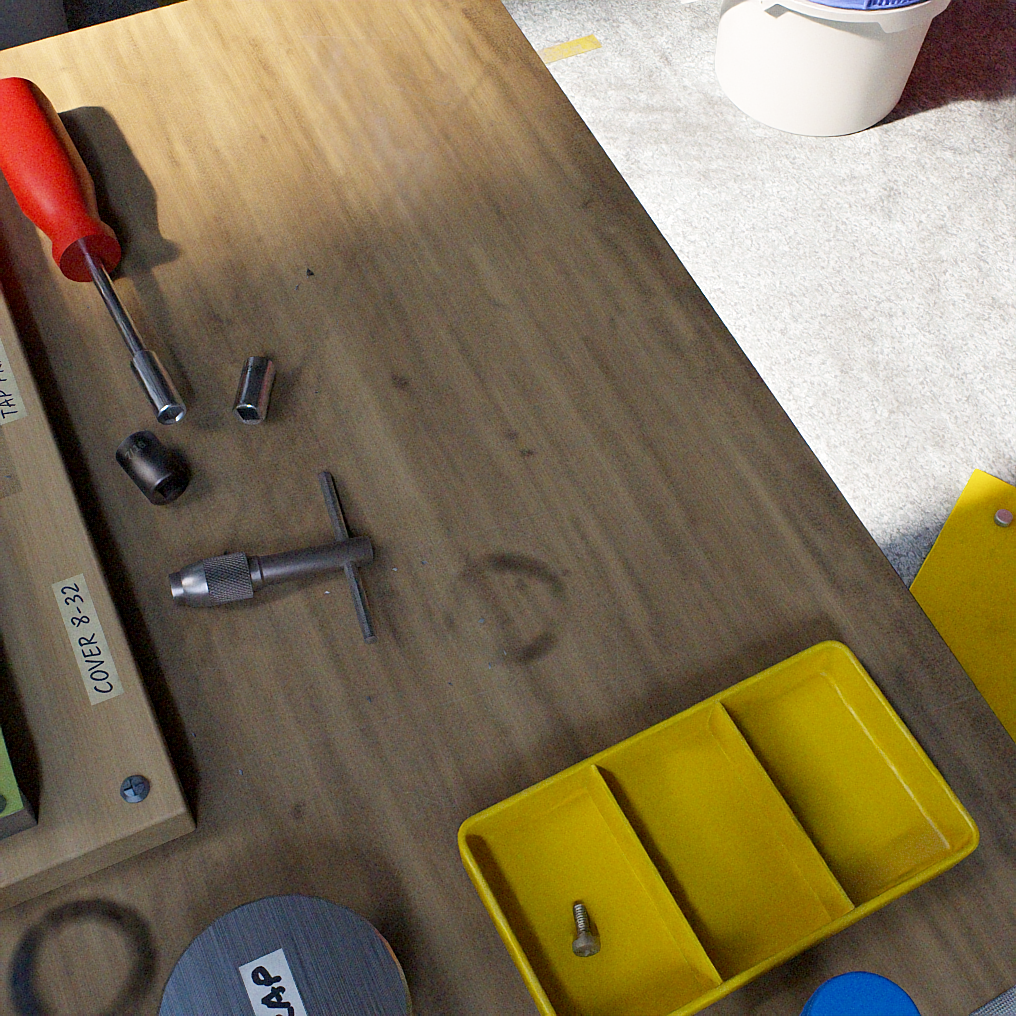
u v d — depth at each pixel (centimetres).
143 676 44.2
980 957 40.2
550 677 44.5
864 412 159.3
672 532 47.4
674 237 172.8
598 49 190.6
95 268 50.9
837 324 166.0
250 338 51.5
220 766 42.7
